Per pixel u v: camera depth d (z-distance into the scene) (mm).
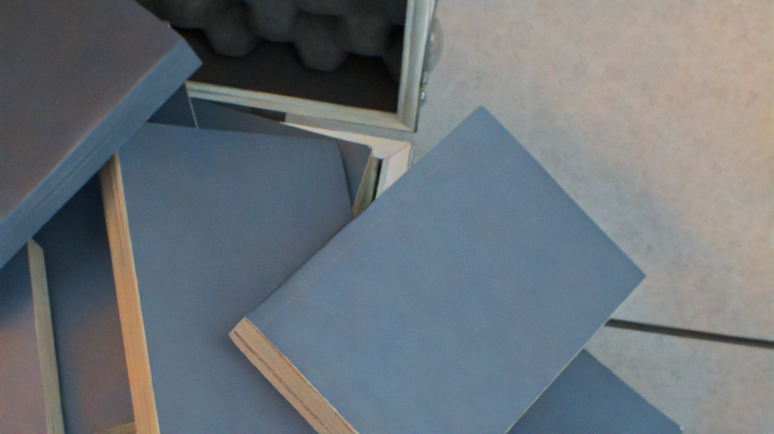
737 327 925
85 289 788
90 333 783
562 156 960
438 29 860
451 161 811
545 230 818
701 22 988
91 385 776
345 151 830
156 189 759
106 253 793
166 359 728
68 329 784
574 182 955
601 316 811
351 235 770
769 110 969
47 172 734
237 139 789
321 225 790
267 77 867
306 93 864
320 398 731
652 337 923
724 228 945
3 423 749
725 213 948
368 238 773
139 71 740
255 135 794
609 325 929
